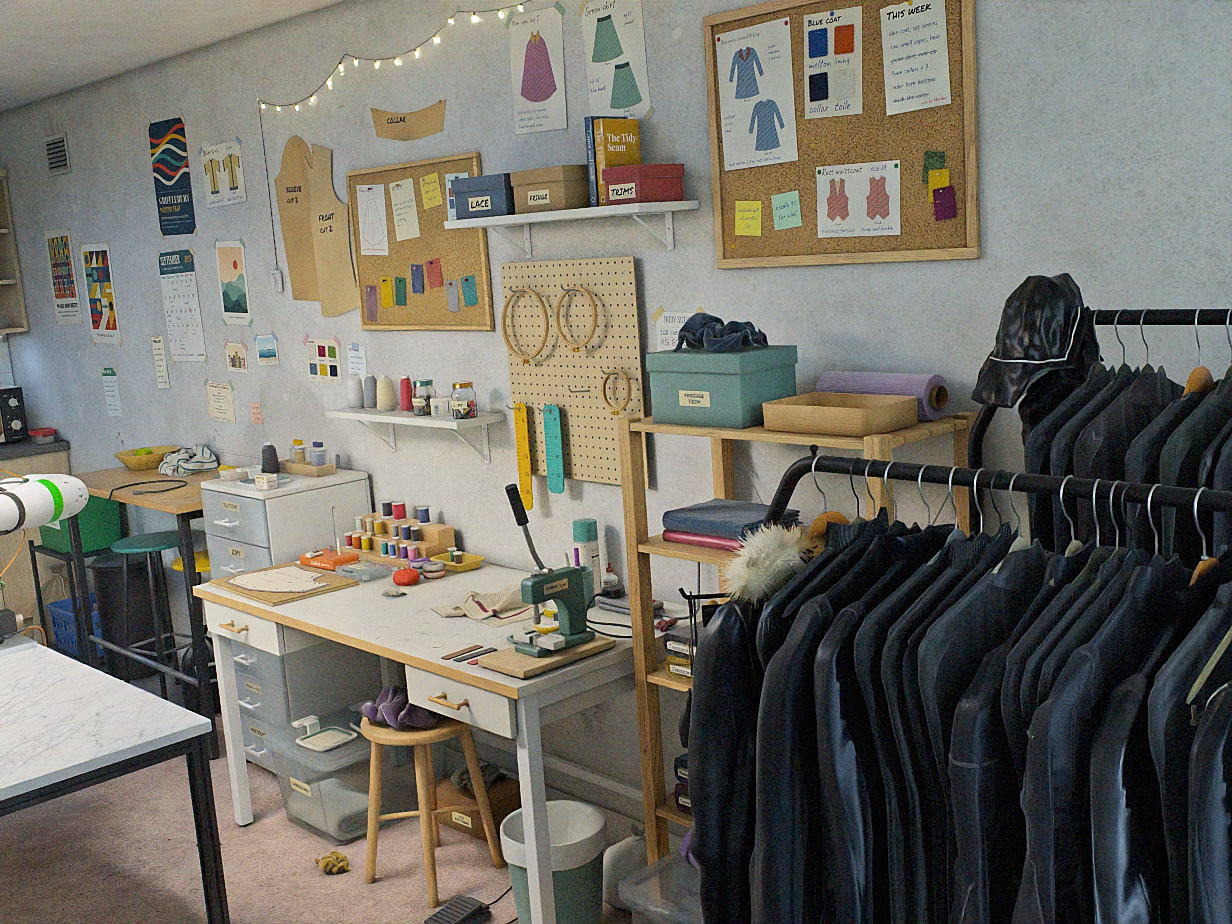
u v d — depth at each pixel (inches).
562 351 137.00
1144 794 58.92
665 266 125.60
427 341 155.61
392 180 154.28
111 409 225.55
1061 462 78.98
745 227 117.10
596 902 123.62
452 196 146.53
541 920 114.76
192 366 200.84
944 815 68.68
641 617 115.59
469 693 115.32
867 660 66.88
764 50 112.32
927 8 100.54
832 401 106.55
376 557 157.63
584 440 136.87
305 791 151.54
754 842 75.33
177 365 204.48
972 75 98.59
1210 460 72.77
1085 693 58.90
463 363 151.25
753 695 75.05
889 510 95.54
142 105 198.19
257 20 164.72
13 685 122.50
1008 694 60.89
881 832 72.38
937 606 68.19
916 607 66.97
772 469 120.21
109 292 217.98
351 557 155.84
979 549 70.37
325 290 169.56
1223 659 59.92
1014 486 68.71
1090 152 93.68
